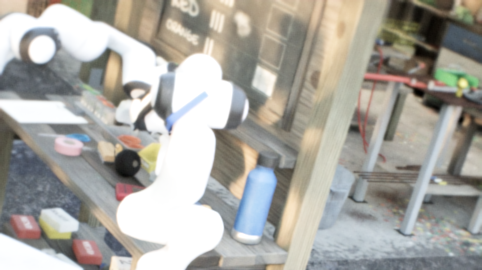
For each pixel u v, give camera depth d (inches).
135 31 149.50
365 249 214.82
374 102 351.47
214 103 84.61
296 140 118.21
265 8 121.69
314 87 114.99
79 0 306.00
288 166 114.66
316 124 111.29
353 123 298.56
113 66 152.29
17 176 204.22
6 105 140.62
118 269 136.37
